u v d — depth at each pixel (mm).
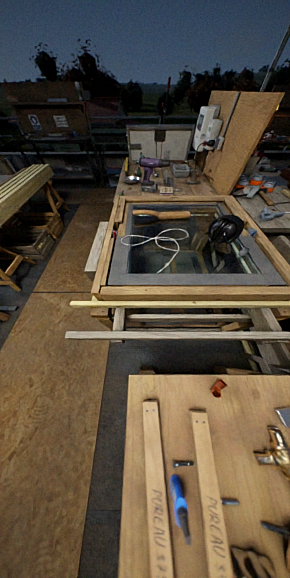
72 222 2406
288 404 408
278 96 677
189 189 1296
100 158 3050
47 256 1930
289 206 1084
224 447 360
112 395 1055
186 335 486
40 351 1225
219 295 566
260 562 264
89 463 858
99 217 2495
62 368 1150
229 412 399
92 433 932
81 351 1224
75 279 1686
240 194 1209
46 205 2780
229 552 279
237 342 1269
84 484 812
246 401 412
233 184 1031
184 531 240
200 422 363
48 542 709
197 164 1698
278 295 565
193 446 361
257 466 342
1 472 839
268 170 1514
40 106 2558
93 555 693
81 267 1799
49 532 725
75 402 1025
